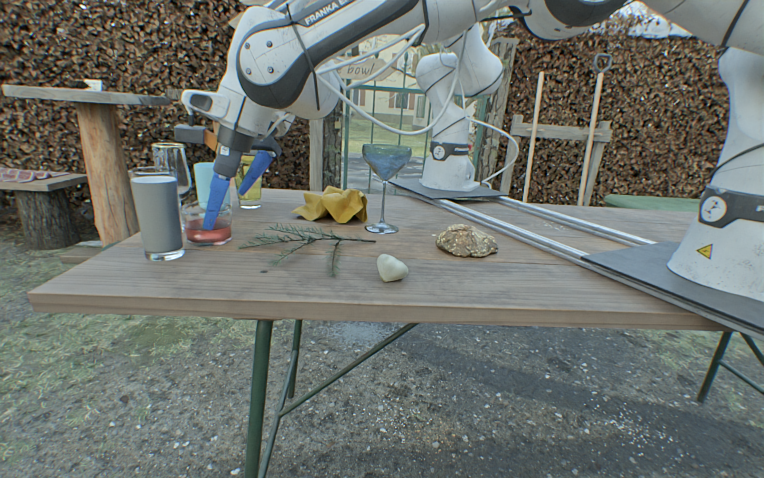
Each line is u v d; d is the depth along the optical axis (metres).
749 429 1.363
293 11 0.655
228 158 0.584
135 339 1.612
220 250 0.629
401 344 1.715
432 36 0.505
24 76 2.555
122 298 0.465
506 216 0.995
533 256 0.708
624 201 2.551
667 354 1.790
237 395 1.345
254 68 0.457
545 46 2.583
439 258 0.663
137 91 2.534
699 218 0.576
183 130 0.577
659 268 0.616
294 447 1.157
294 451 1.143
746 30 0.452
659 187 3.119
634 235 0.903
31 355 1.470
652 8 0.491
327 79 0.545
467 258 0.673
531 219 0.983
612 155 3.145
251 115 0.578
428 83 1.091
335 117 2.581
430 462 1.140
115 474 1.034
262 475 0.822
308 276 0.554
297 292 0.504
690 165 2.984
